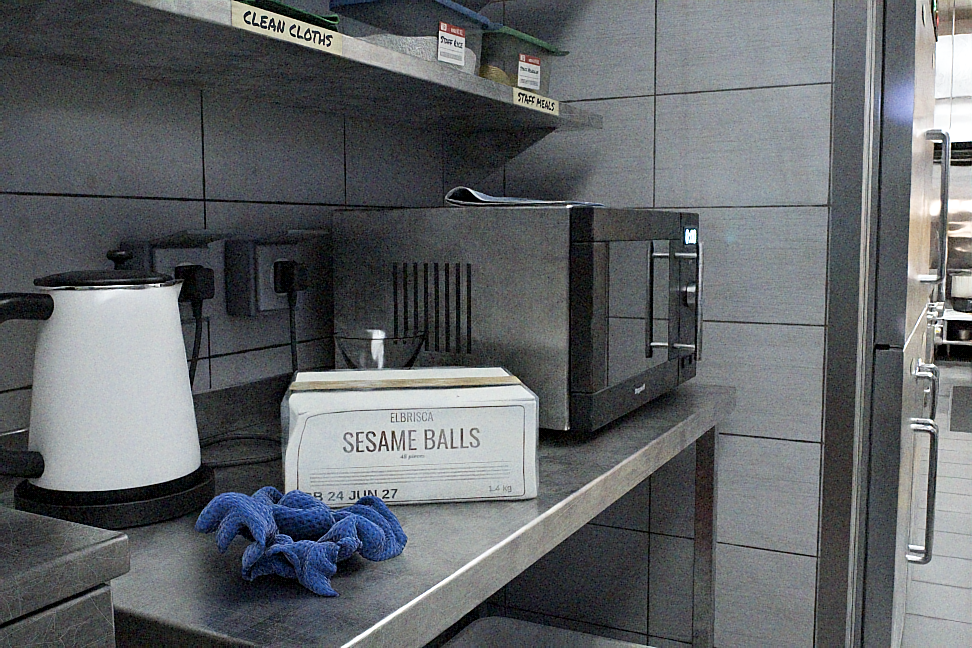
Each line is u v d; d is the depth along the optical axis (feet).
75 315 2.641
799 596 5.245
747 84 5.135
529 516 2.749
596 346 3.687
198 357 3.820
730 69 5.171
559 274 3.687
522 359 3.796
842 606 5.132
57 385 2.650
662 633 5.652
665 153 5.386
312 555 2.160
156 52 2.957
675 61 5.311
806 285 5.082
